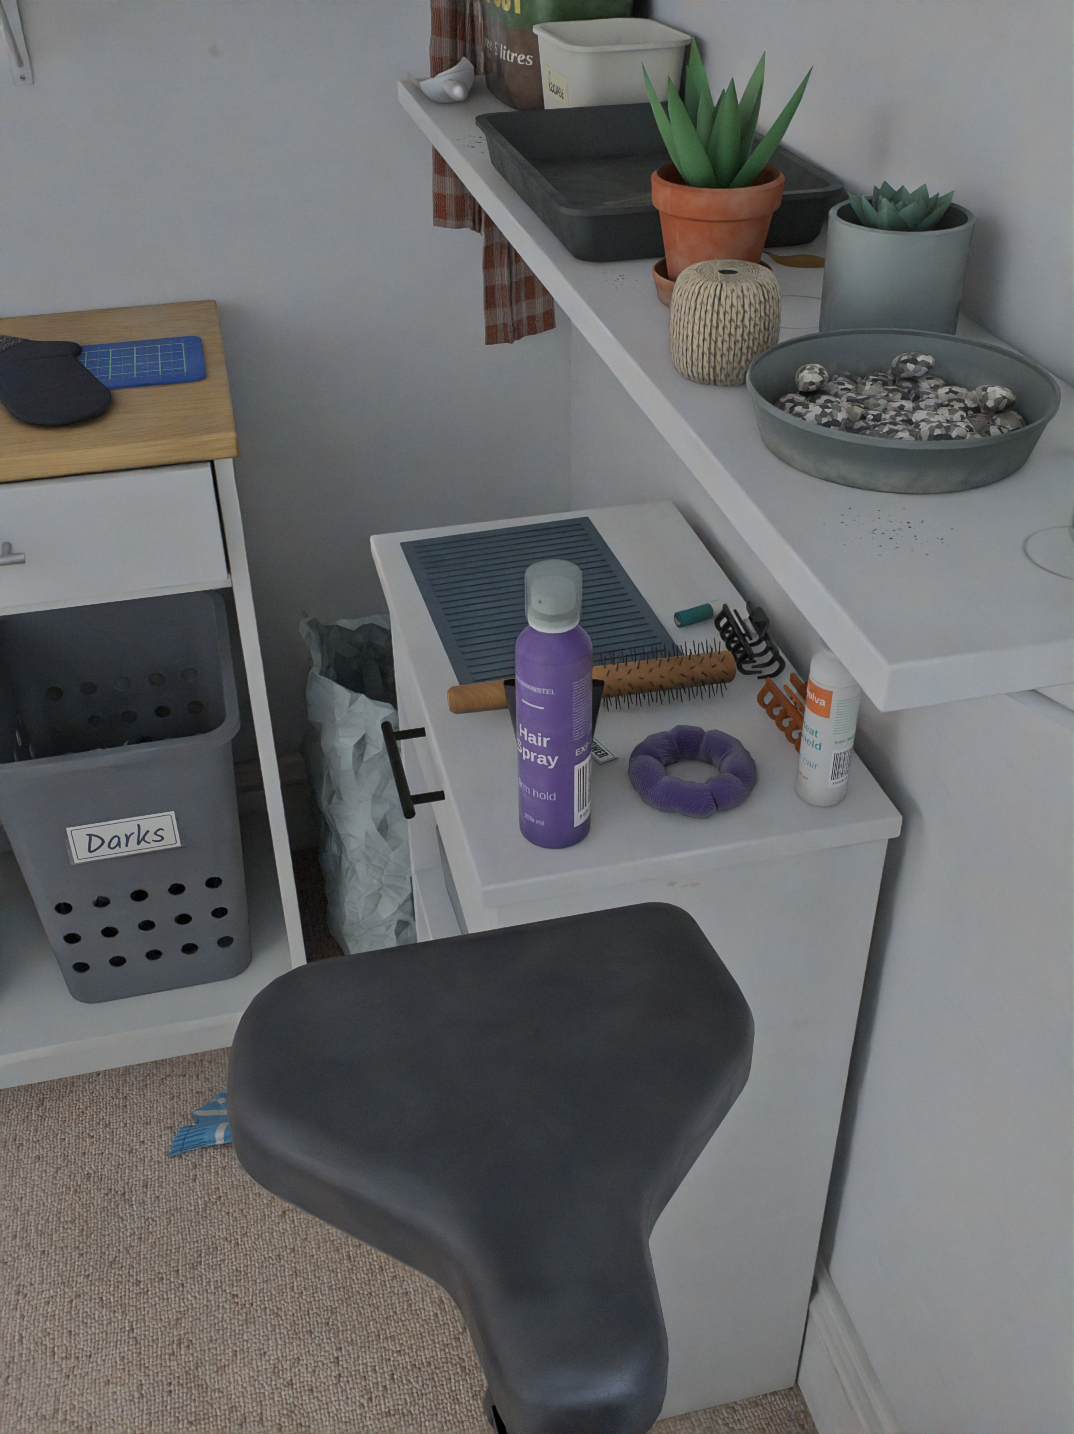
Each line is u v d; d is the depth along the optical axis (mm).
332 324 1715
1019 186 773
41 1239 1577
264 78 1544
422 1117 589
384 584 1276
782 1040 1107
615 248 932
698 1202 1203
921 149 871
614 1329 508
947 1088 1028
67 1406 1417
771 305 734
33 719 1836
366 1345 1467
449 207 1589
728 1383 1388
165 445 1302
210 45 1514
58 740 1872
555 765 917
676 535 1343
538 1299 518
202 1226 1589
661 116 807
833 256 778
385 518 1878
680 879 981
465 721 1089
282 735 2033
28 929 1867
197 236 1620
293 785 2064
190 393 1395
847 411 688
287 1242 1570
